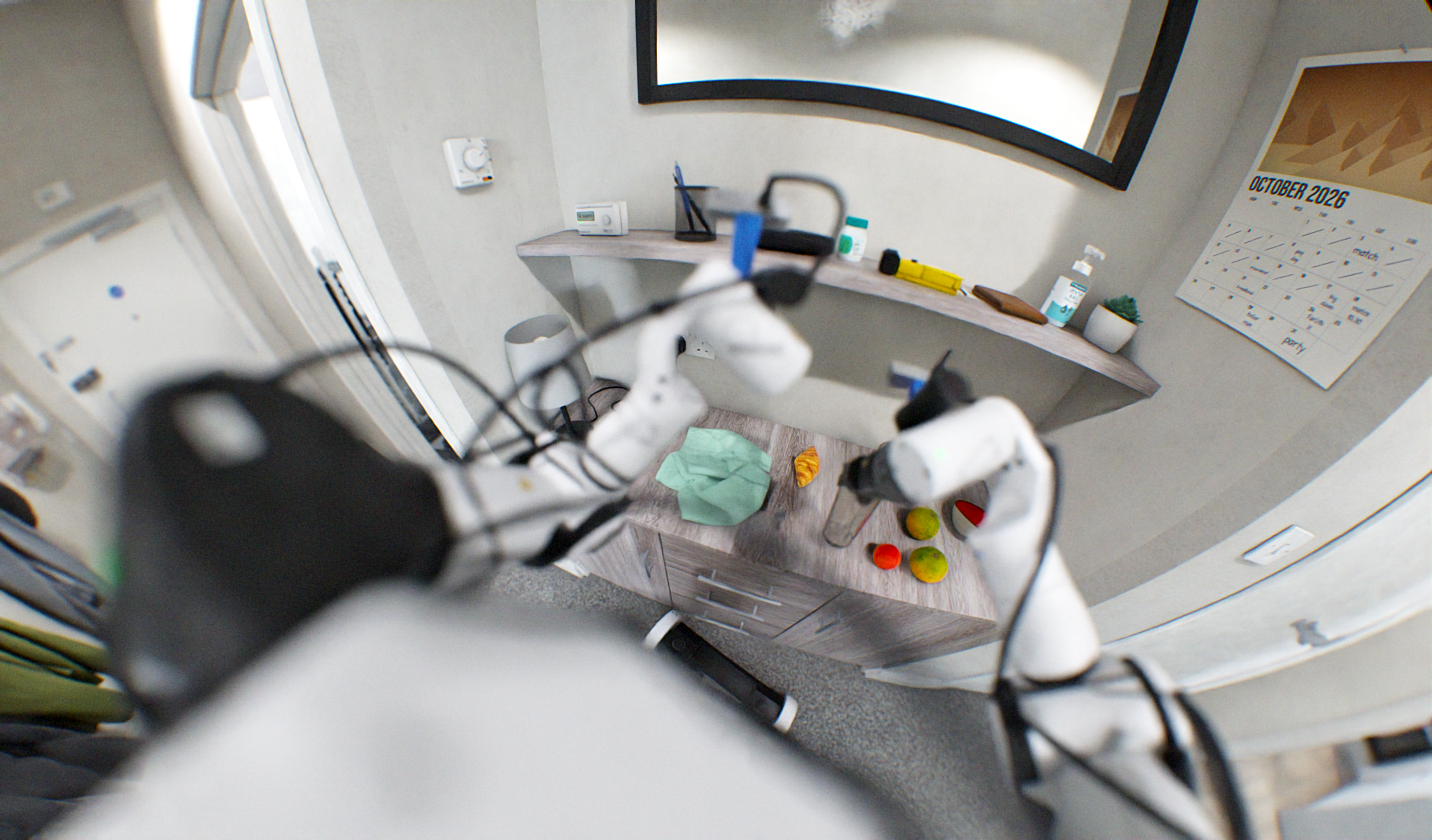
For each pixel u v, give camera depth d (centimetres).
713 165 49.2
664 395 26.4
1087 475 39.6
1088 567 34.3
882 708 89.5
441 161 35.0
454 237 43.3
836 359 68.7
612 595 124.9
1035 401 53.2
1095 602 30.6
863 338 62.7
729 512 10.8
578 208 54.2
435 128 31.3
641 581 101.8
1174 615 23.4
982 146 30.7
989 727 76.1
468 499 16.6
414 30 20.0
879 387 68.9
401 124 26.7
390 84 22.2
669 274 68.8
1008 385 54.3
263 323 103.8
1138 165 19.0
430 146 32.2
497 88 36.2
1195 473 19.1
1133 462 30.1
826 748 81.6
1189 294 19.8
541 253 55.8
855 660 93.6
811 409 81.0
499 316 59.3
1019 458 20.0
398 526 9.2
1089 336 34.2
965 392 21.9
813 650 98.2
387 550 8.1
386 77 21.2
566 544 27.0
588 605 120.9
